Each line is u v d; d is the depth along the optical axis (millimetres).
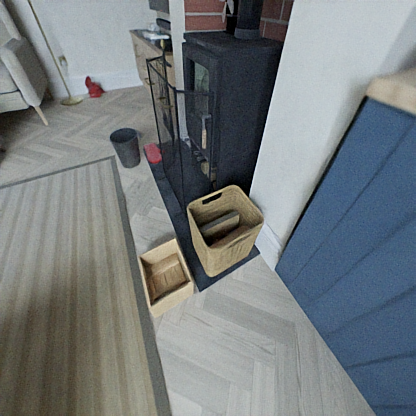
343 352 621
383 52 380
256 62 799
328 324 648
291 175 691
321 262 602
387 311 456
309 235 617
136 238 1069
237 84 813
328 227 543
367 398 582
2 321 781
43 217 1143
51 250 1000
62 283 889
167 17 2188
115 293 866
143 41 1860
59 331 764
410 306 409
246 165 1185
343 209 487
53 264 949
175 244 955
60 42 2186
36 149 1634
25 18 1963
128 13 2339
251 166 1219
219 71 753
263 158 809
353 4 402
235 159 1096
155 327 787
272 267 951
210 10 1162
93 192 1296
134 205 1234
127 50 2542
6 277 900
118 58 2542
